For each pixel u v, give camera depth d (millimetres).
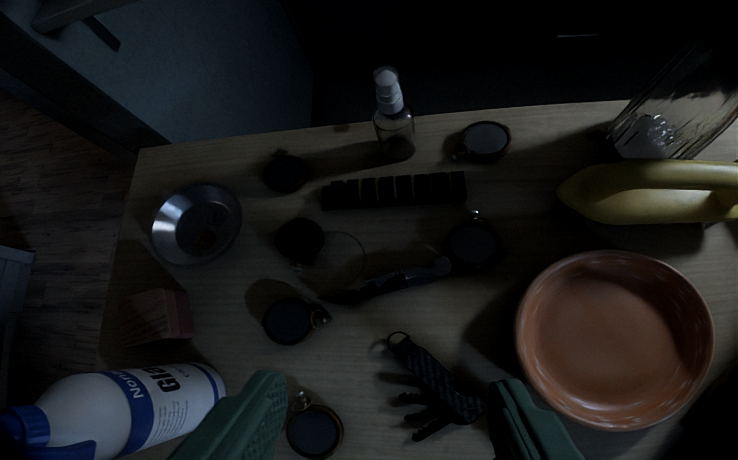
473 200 349
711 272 278
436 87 1474
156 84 554
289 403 315
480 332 305
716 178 230
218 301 365
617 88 1307
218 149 438
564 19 1278
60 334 1415
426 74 1509
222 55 765
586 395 262
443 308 318
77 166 1756
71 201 1675
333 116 1526
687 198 273
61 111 484
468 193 353
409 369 293
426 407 291
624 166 255
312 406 301
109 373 234
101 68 445
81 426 188
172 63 595
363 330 326
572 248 314
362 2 1250
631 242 304
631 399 253
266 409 117
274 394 132
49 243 1610
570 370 271
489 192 349
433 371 288
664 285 274
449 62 1509
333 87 1585
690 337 255
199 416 284
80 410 193
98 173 1701
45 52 369
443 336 310
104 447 193
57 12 329
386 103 295
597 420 241
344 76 1596
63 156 1811
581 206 291
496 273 320
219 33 755
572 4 1296
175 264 364
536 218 330
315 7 1272
